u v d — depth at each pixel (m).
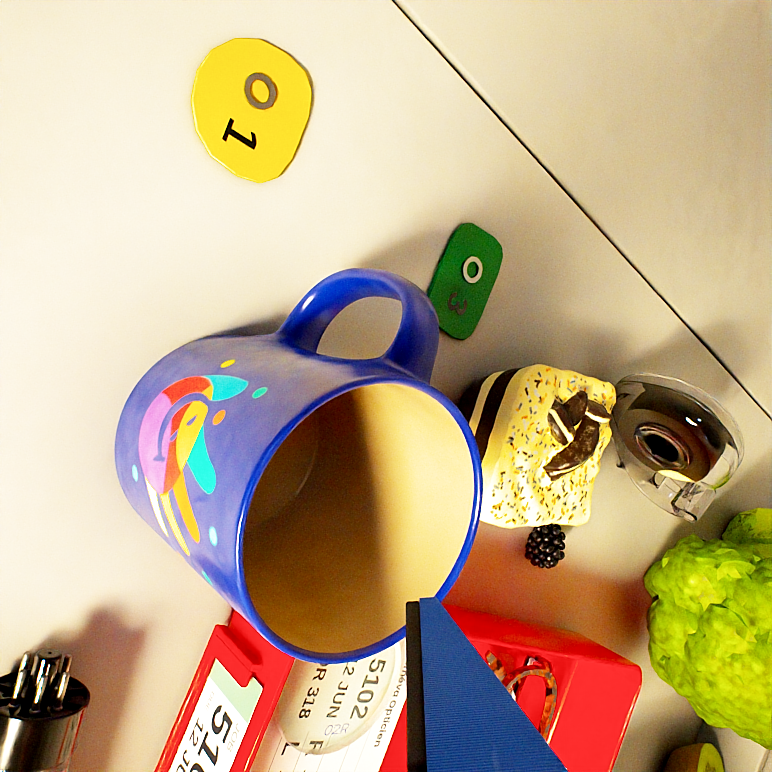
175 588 0.262
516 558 0.385
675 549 0.443
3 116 0.203
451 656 0.081
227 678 0.256
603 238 0.384
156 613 0.259
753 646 0.396
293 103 0.255
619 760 0.497
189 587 0.266
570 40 0.341
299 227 0.268
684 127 0.413
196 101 0.234
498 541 0.373
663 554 0.485
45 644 0.236
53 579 0.234
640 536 0.462
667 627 0.431
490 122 0.319
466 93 0.307
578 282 0.377
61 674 0.229
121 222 0.228
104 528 0.242
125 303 0.233
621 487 0.438
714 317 0.472
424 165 0.300
